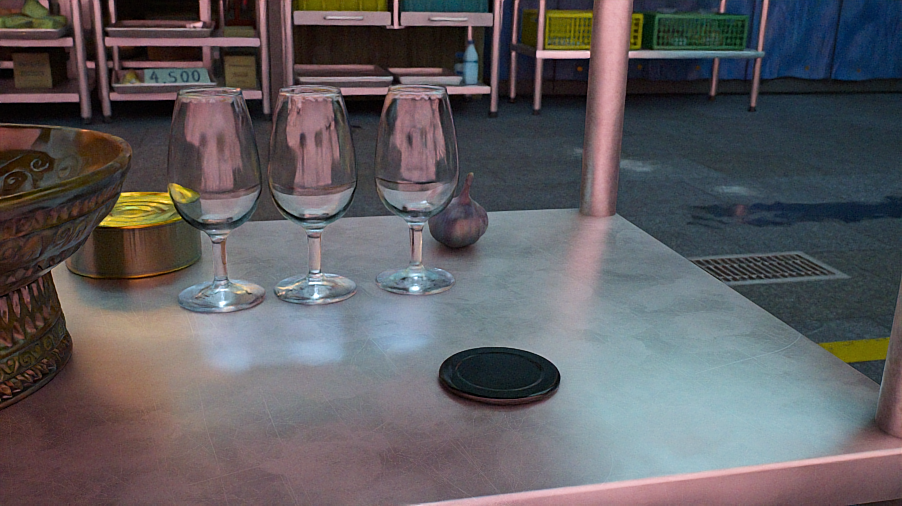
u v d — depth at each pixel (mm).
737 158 3323
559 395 524
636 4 4746
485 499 422
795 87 5154
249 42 3766
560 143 3530
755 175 3049
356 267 738
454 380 527
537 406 511
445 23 3918
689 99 4848
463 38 4557
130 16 5367
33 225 444
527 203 2613
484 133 3705
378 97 4548
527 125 3919
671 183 2904
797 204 2675
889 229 2433
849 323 1766
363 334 604
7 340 495
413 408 505
